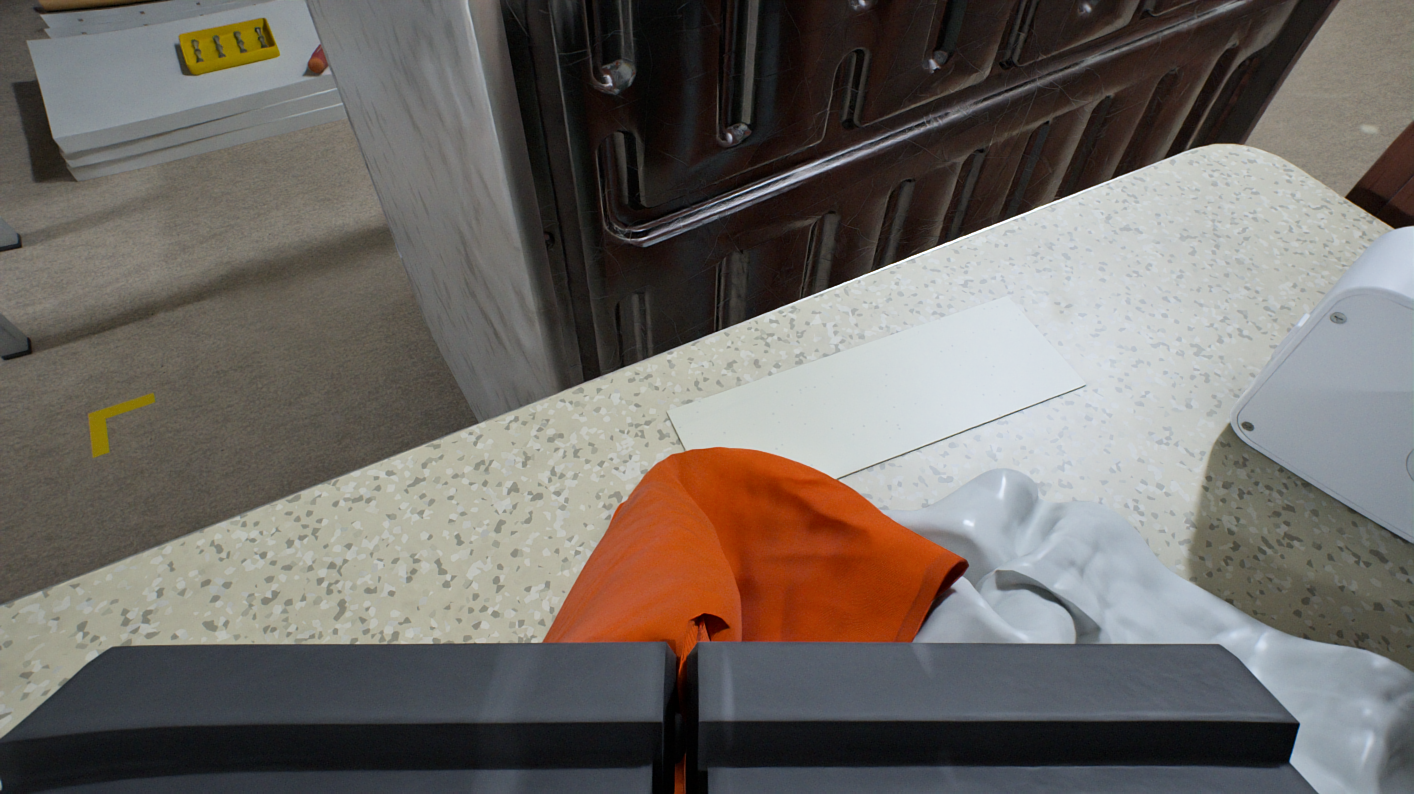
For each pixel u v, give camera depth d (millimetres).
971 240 360
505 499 277
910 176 595
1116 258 355
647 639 123
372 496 276
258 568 260
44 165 1484
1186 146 807
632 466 286
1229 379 317
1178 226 369
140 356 1237
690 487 252
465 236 572
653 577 152
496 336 643
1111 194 381
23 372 1213
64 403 1183
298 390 1208
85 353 1237
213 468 1126
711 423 297
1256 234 367
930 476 287
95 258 1354
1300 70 1788
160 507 1089
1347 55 1822
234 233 1398
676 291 543
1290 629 258
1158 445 298
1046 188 716
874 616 198
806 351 319
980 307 335
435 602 255
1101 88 651
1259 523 280
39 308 1287
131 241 1380
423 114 518
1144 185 385
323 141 1552
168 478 1115
